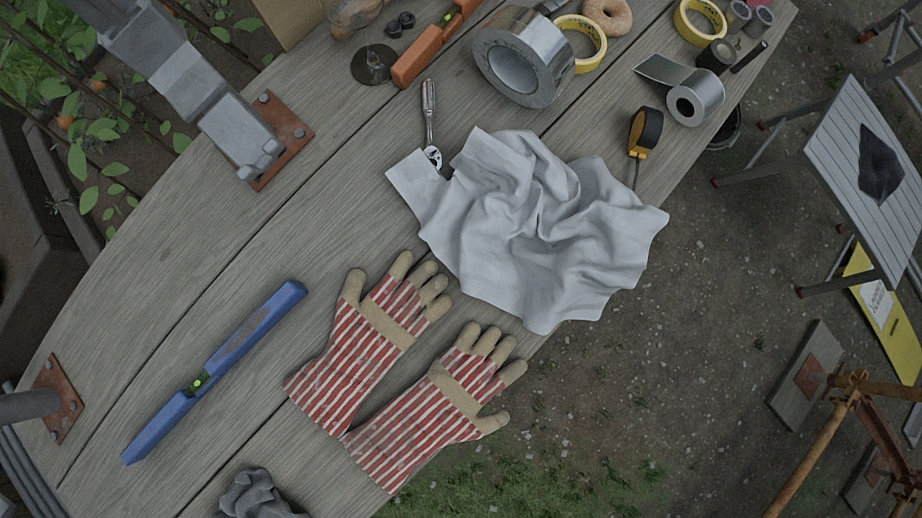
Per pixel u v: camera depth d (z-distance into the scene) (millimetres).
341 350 477
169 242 520
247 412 489
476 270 467
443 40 545
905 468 979
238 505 438
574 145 536
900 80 1103
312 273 514
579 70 541
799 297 1357
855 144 930
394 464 459
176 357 498
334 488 476
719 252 1382
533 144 441
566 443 1293
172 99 299
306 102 546
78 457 474
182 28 306
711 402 1309
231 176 532
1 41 1571
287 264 515
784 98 1473
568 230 455
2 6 1619
